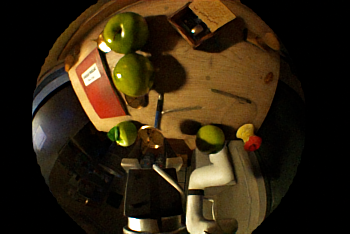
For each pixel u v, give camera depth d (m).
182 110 0.210
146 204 0.076
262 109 0.165
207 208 1.269
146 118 0.260
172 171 0.115
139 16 0.073
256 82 0.134
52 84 0.409
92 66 0.164
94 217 0.927
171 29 0.115
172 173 0.112
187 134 0.270
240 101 0.172
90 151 1.736
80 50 0.140
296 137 0.202
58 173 0.719
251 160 0.741
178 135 0.281
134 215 0.063
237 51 0.112
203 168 0.291
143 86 0.131
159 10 0.090
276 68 0.091
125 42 0.091
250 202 0.463
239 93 0.162
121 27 0.076
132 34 0.085
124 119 0.282
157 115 0.233
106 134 1.801
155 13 0.095
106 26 0.068
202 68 0.151
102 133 1.746
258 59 0.103
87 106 0.282
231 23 0.080
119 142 0.235
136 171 0.108
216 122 0.222
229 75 0.146
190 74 0.163
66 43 0.079
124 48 0.100
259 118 0.182
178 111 0.215
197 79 0.166
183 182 1.676
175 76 0.171
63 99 0.713
